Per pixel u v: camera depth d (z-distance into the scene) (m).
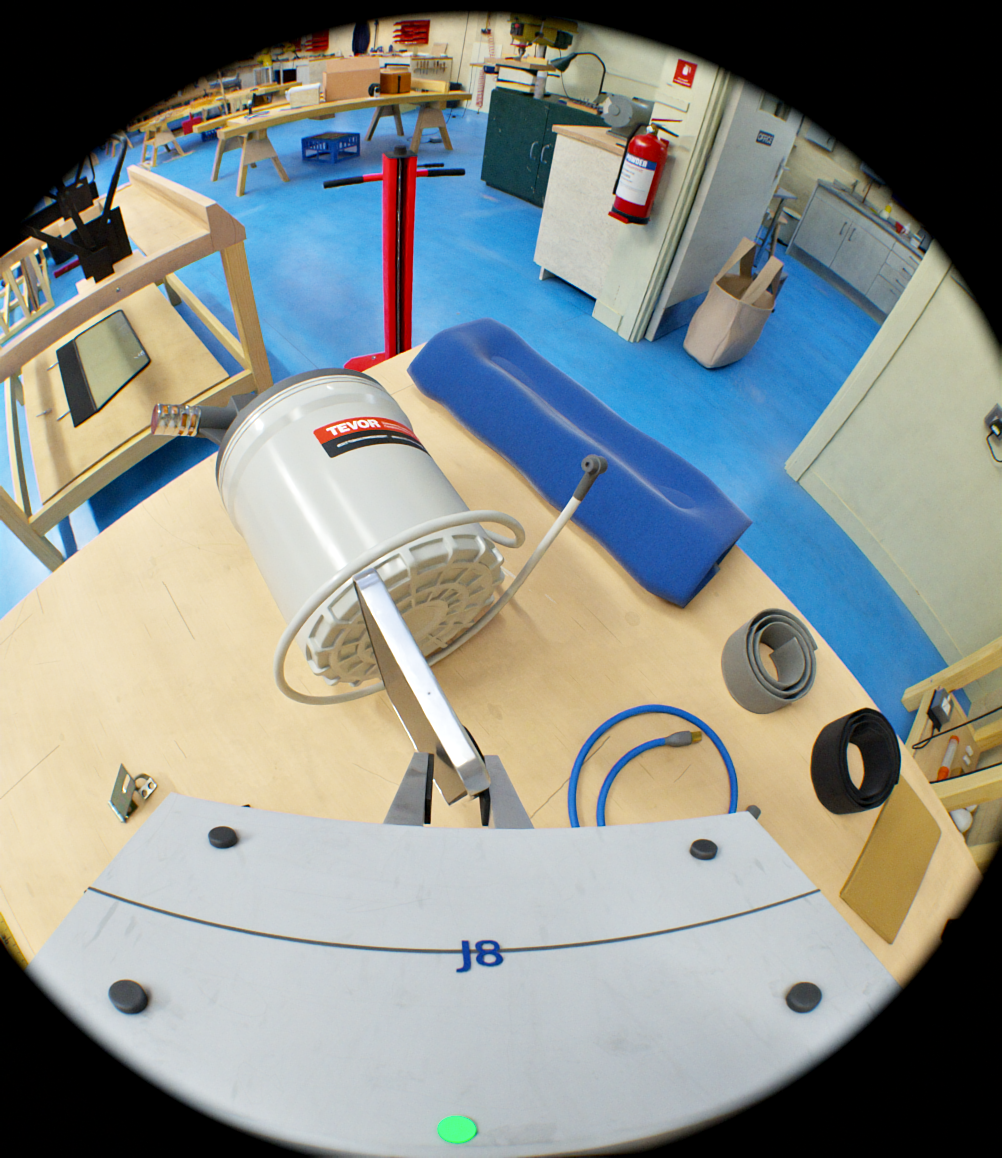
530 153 2.426
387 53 4.313
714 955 0.062
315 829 0.097
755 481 1.794
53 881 0.336
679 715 0.477
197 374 1.466
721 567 0.565
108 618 0.471
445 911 0.076
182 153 3.803
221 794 0.411
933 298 0.895
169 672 0.455
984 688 1.363
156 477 1.570
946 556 1.352
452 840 0.098
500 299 2.159
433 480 0.374
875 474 1.490
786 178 2.969
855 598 1.606
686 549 0.495
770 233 2.573
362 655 0.379
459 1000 0.056
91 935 0.051
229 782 0.417
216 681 0.458
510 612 0.517
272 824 0.096
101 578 0.490
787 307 2.628
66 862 0.349
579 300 2.228
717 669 0.508
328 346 1.915
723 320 1.827
